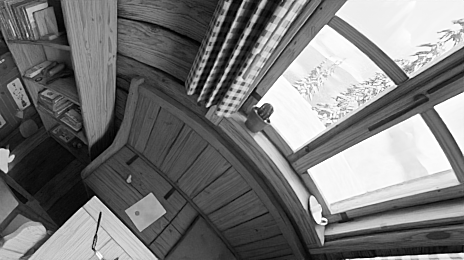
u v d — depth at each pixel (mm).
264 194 453
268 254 593
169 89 525
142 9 253
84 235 592
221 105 335
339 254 218
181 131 628
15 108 1401
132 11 277
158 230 880
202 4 146
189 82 365
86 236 591
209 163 627
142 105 674
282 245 487
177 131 645
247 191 545
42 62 820
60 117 1104
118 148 975
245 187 537
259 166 427
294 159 306
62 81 759
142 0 220
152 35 339
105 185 945
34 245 618
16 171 1529
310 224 297
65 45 393
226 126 443
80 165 1492
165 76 484
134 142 936
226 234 815
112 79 657
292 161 318
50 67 747
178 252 825
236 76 222
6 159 1493
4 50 823
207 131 507
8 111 1362
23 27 380
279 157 341
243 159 473
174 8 199
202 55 243
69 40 355
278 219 443
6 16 337
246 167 466
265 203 471
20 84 1192
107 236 587
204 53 232
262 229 565
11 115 1432
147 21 292
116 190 936
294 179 322
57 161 1517
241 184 547
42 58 788
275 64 162
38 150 1561
